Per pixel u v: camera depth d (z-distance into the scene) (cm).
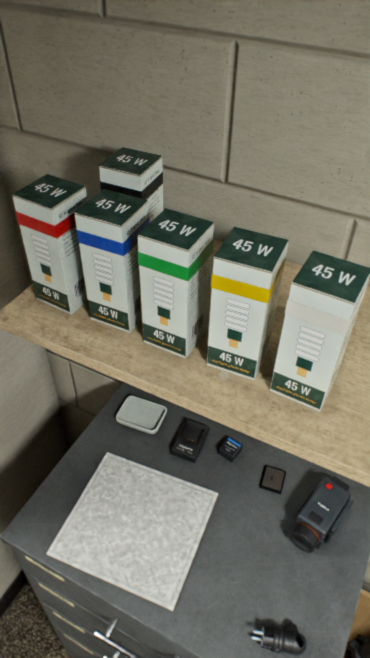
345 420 59.2
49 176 65.9
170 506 99.6
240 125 71.8
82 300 73.0
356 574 91.0
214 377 63.8
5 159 98.6
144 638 93.5
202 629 84.3
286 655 81.7
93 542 94.3
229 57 66.7
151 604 87.0
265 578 90.4
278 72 65.0
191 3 64.8
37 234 64.7
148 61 72.4
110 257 61.6
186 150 78.5
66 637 132.9
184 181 82.2
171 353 66.7
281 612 86.4
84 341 68.1
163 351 66.9
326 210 73.7
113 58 74.7
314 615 86.1
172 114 75.8
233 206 80.7
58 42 77.3
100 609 95.6
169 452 109.0
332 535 93.2
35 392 139.0
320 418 59.4
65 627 124.5
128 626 93.5
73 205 63.5
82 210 59.9
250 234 56.6
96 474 104.5
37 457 151.6
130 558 92.2
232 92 69.4
